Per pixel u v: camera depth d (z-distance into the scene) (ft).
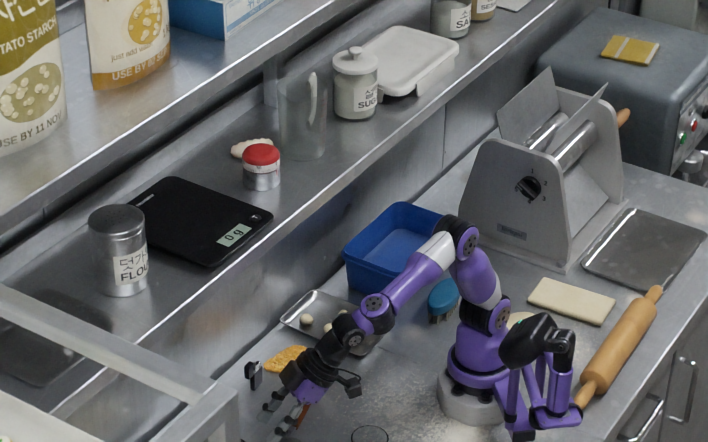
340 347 7.019
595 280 9.417
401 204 9.635
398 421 8.218
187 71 6.292
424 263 7.179
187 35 6.590
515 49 10.998
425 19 9.250
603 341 8.875
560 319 9.056
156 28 6.175
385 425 8.190
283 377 7.082
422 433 8.138
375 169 9.536
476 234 7.365
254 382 8.386
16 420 5.109
